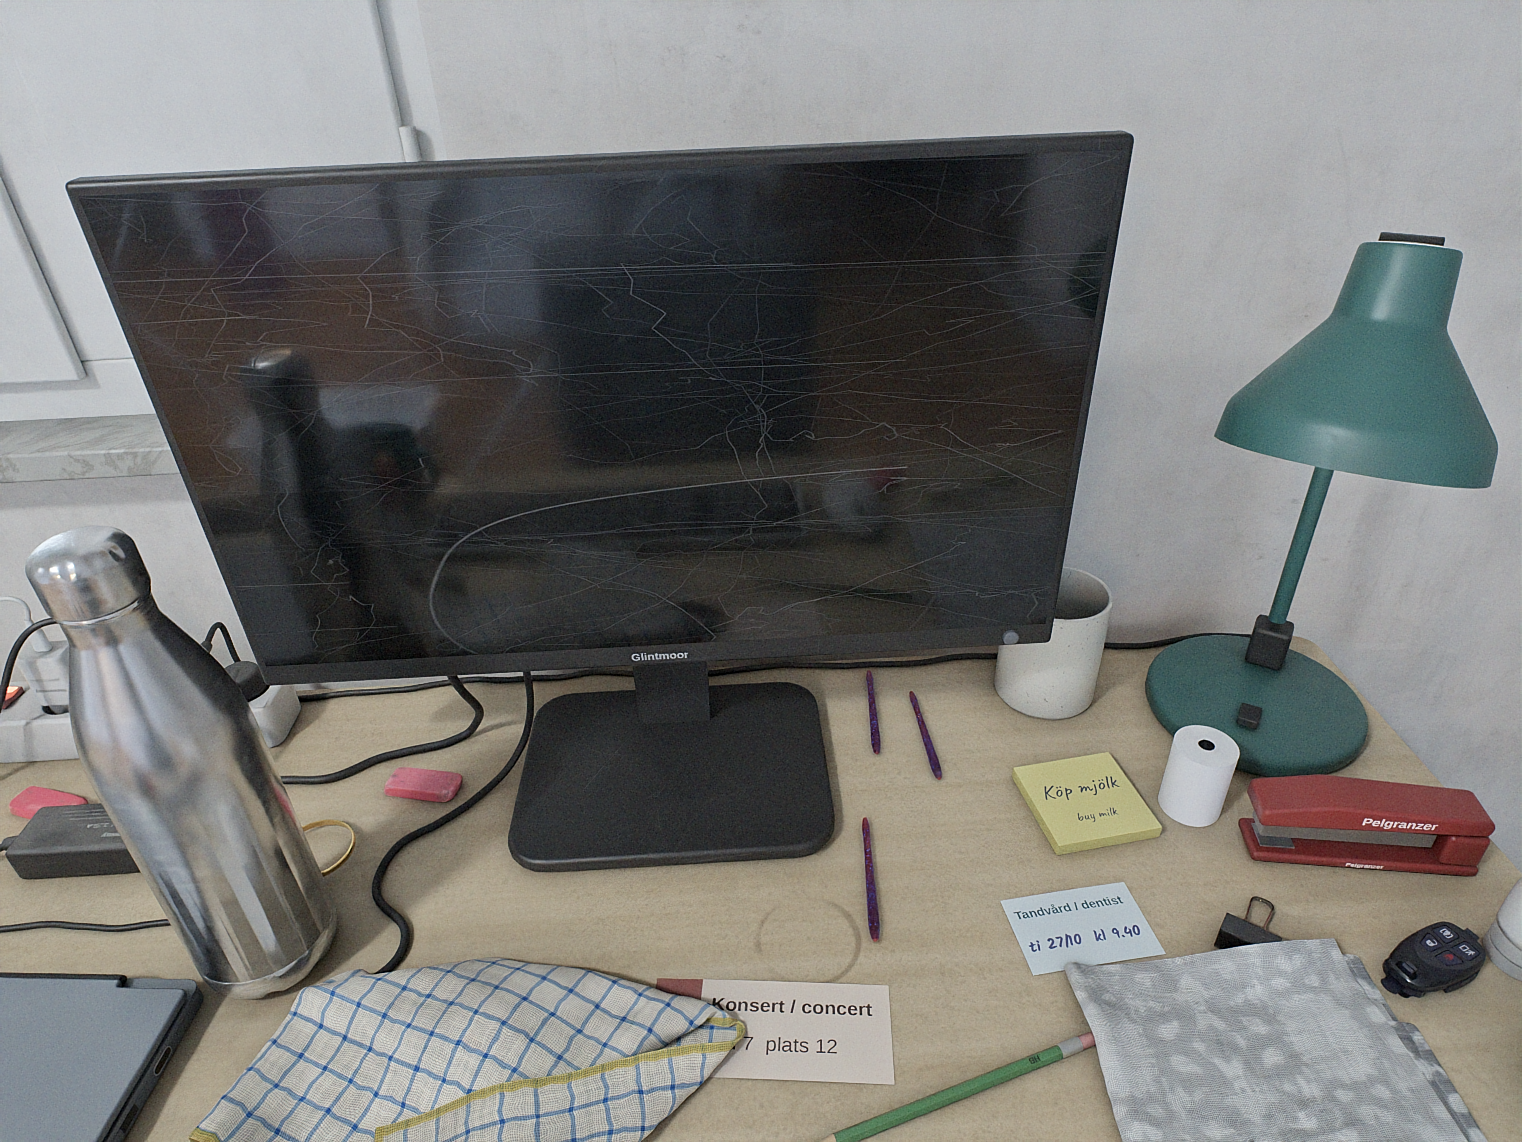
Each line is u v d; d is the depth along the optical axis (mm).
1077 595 779
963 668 824
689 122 657
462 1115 498
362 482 569
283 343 521
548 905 631
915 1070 530
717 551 607
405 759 753
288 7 624
